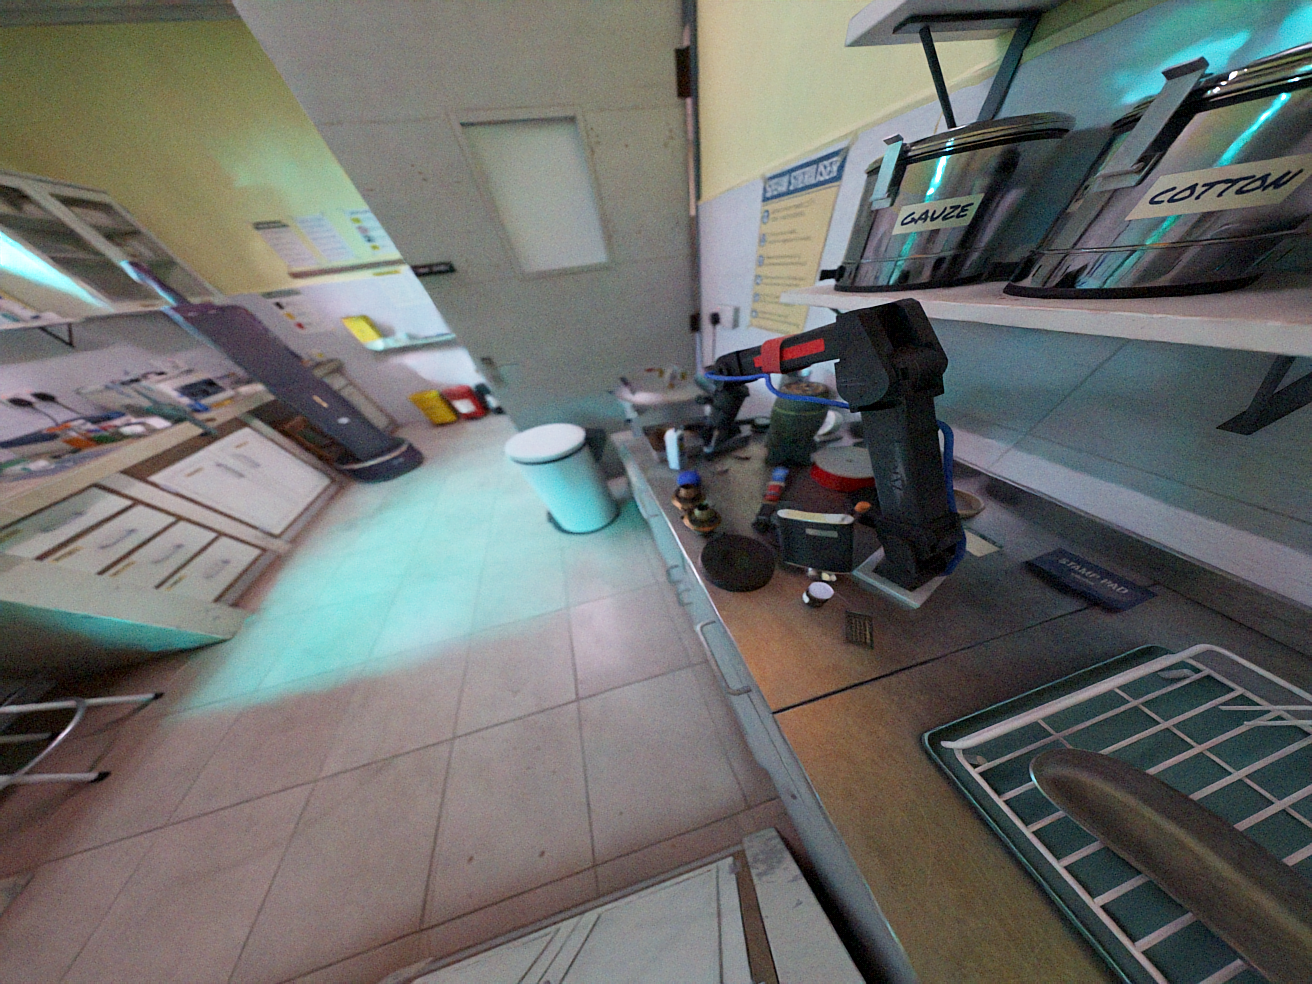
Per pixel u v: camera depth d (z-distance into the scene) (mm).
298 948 687
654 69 858
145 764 1011
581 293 1206
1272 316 191
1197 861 220
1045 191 384
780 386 825
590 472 1392
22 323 1443
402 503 2105
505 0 721
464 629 1280
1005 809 250
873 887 244
